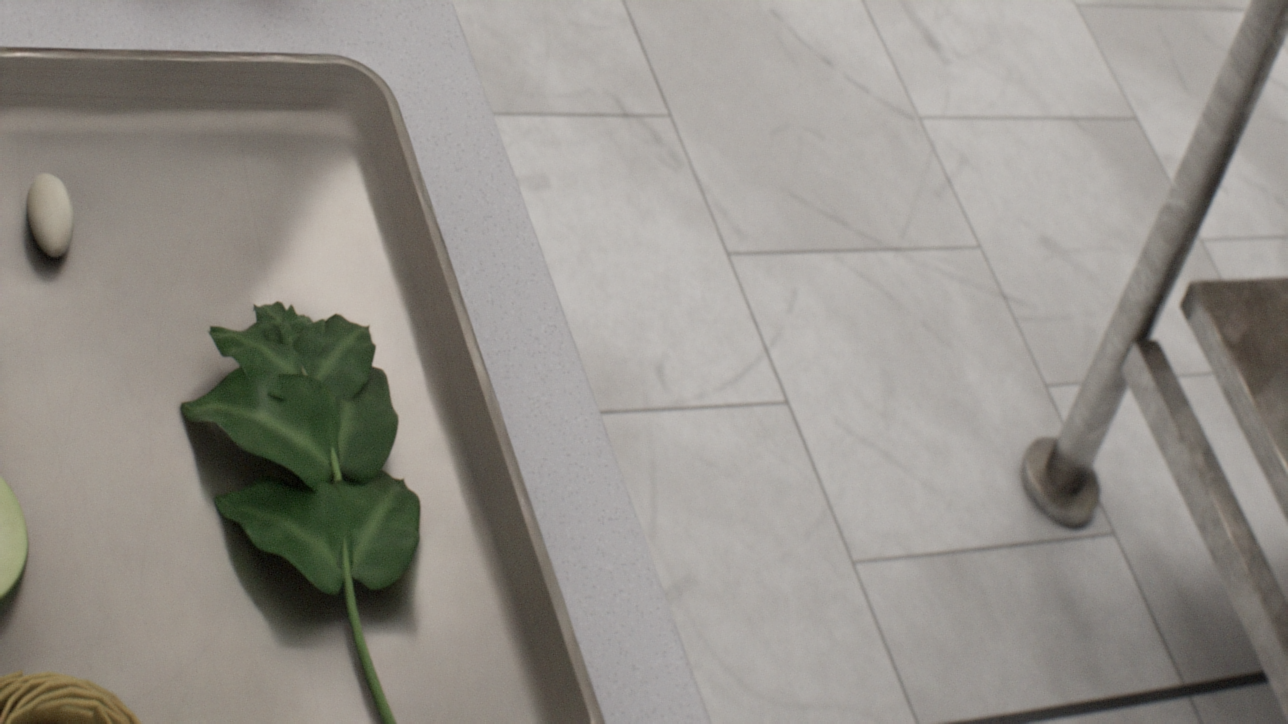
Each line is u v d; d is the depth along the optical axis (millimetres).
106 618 737
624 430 2258
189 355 812
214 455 789
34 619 728
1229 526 2140
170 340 813
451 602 781
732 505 2239
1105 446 2437
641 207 2453
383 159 884
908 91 2700
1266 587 2105
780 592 2190
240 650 745
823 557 2232
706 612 2150
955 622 2228
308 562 760
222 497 777
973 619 2237
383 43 942
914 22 2782
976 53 2782
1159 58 2891
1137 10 2939
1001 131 2707
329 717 739
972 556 2287
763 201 2513
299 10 939
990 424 2408
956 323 2486
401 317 852
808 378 2372
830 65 2686
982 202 2619
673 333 2356
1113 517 2376
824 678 2142
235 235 852
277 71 886
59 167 846
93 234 832
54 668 720
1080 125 2759
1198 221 2204
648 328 2350
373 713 745
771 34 2688
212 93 879
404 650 763
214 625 747
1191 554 2376
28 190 835
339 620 763
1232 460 2482
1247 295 2256
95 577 745
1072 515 2343
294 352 807
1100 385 2300
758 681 2118
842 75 2682
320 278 852
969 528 2309
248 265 845
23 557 730
